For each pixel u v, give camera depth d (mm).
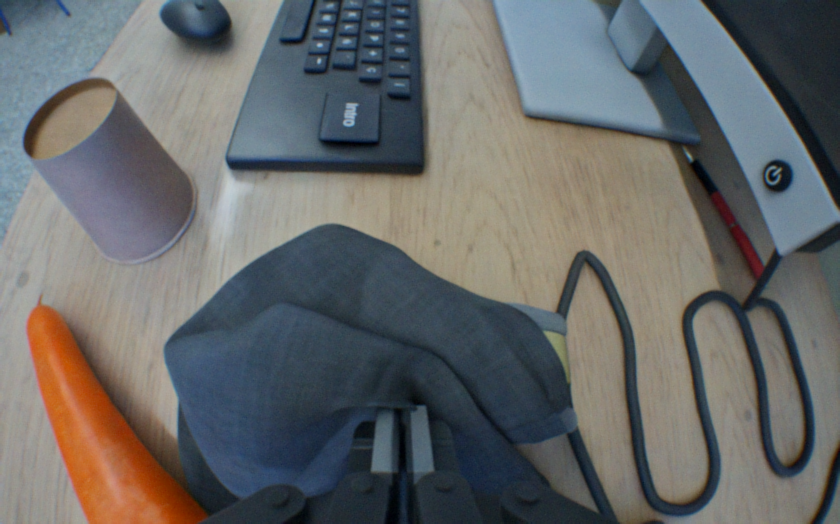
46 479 148
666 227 258
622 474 182
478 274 227
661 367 211
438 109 283
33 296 191
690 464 185
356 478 81
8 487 140
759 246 262
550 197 257
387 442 100
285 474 123
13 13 1557
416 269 141
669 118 298
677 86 345
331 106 249
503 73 312
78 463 124
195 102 269
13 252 201
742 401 204
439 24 337
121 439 141
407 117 257
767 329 229
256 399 106
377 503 75
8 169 1061
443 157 263
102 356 183
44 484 146
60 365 150
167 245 213
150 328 193
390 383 111
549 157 273
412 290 132
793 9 119
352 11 306
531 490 75
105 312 194
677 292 235
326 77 270
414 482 88
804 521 166
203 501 145
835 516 166
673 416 198
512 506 72
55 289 195
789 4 121
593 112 285
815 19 109
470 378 127
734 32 161
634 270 239
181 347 118
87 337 186
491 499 81
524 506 72
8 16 1544
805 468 183
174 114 262
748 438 193
